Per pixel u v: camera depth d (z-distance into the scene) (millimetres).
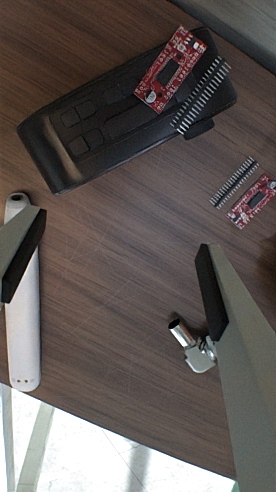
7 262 74
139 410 364
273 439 52
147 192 301
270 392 60
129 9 261
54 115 219
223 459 389
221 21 279
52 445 1264
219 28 294
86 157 227
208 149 293
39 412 881
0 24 259
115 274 320
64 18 260
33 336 312
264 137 292
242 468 59
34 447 774
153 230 310
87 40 266
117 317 333
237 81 279
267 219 313
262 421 57
